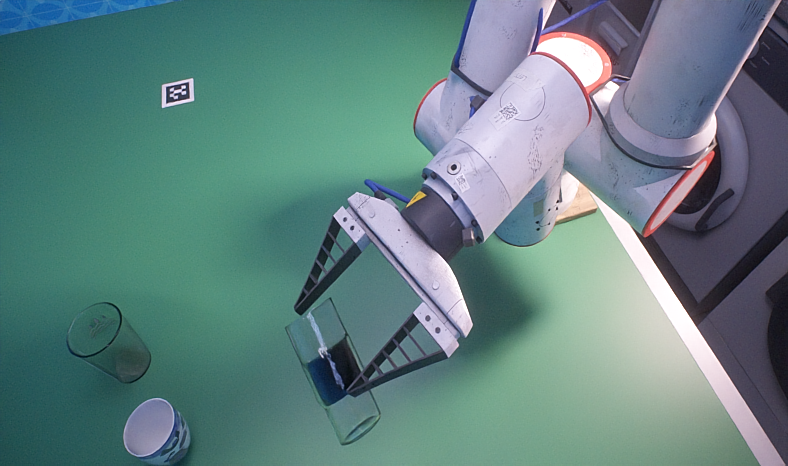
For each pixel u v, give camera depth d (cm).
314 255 75.6
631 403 62.4
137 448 56.2
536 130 38.6
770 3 40.2
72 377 66.3
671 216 152.3
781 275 125.5
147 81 98.9
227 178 84.6
